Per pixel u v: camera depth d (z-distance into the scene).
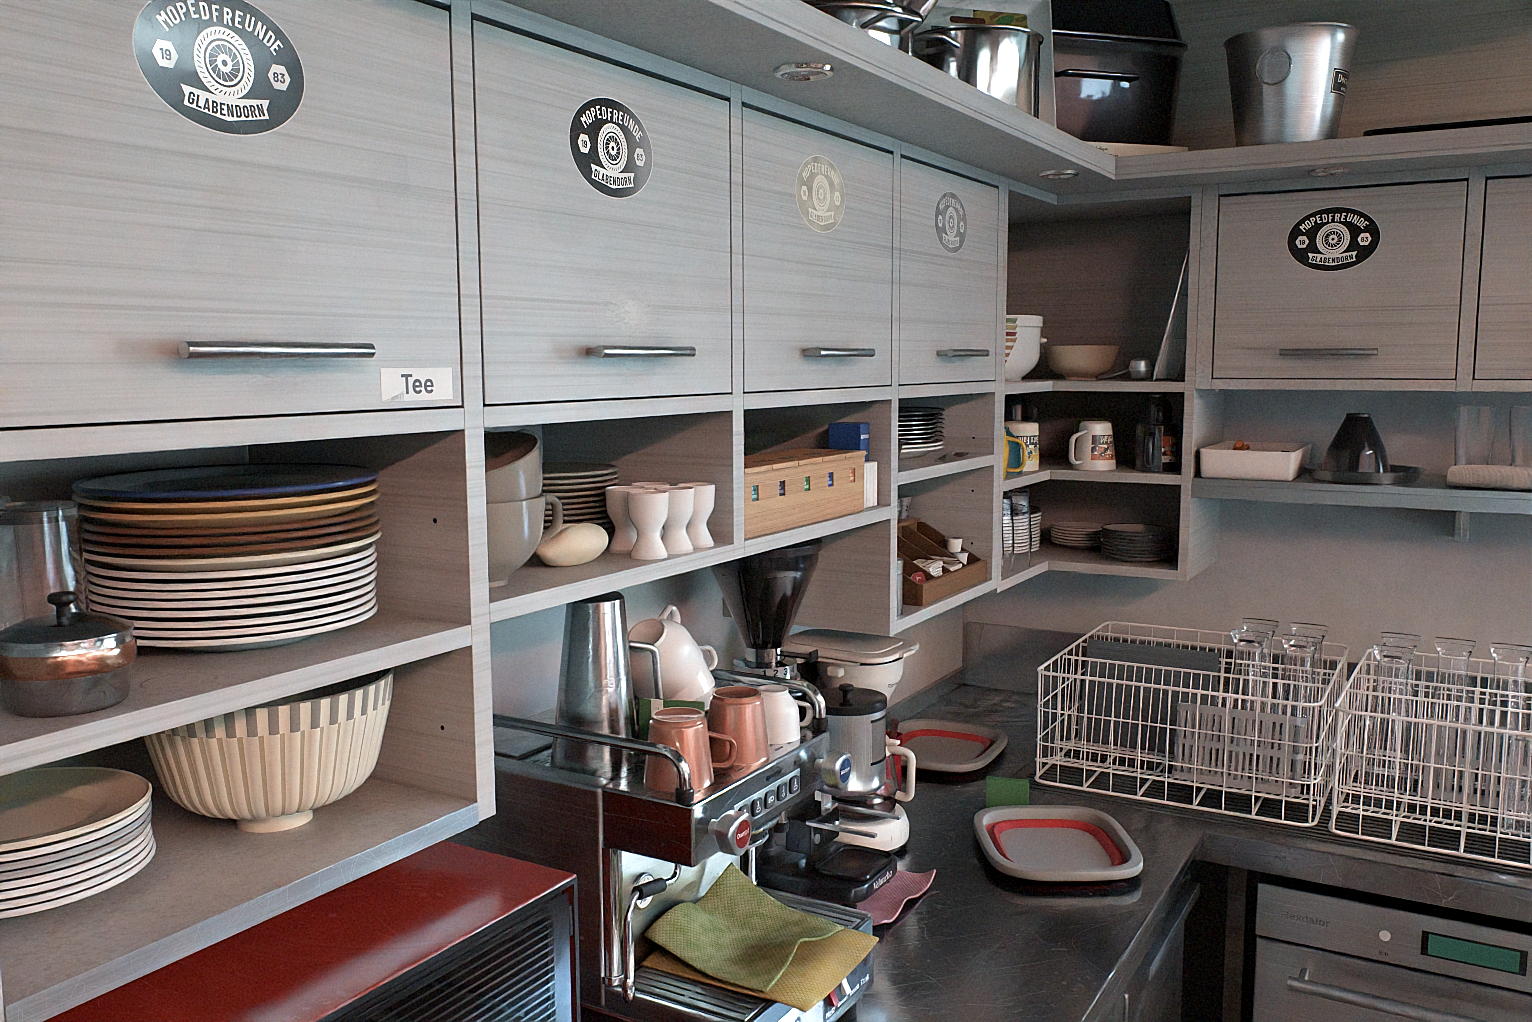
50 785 1.023
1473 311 2.140
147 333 0.845
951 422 2.293
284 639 1.040
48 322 0.788
